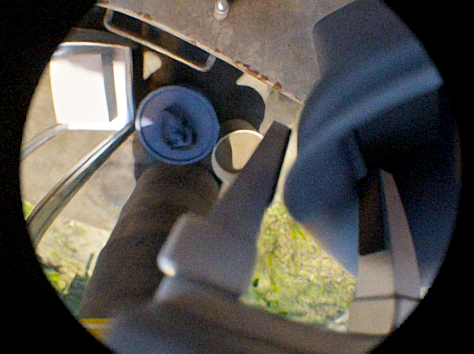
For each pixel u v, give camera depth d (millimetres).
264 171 55
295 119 1159
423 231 148
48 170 1076
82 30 410
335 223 66
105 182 1182
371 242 57
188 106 689
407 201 168
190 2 156
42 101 873
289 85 207
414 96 147
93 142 1044
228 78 989
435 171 162
